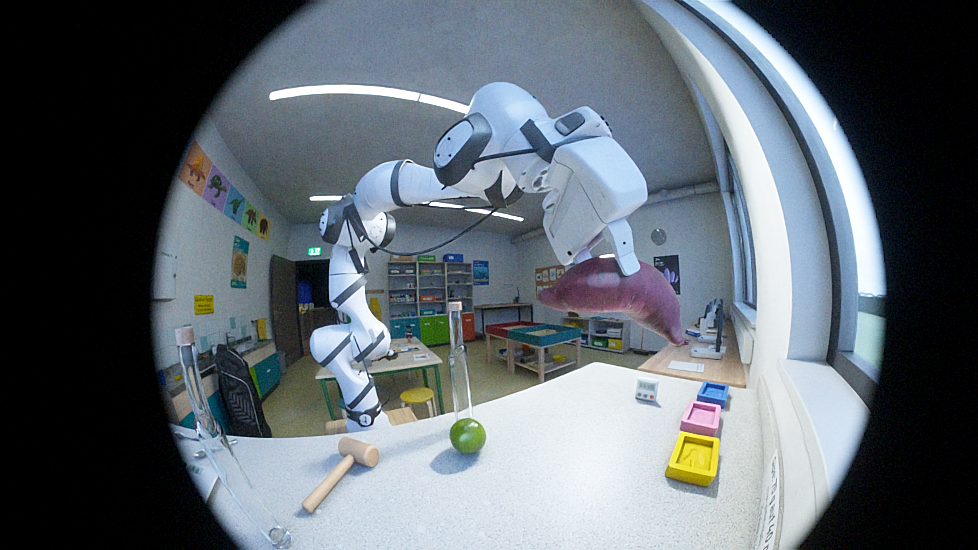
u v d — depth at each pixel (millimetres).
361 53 529
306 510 107
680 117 1262
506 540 166
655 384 479
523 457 342
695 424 308
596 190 139
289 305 2780
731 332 1515
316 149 1355
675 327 191
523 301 6591
